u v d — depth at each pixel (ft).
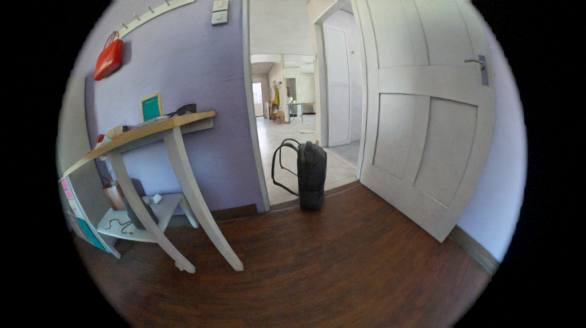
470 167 0.908
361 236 2.191
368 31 2.175
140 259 1.155
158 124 0.732
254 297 1.265
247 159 2.573
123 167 0.757
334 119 6.725
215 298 1.120
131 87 1.233
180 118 0.879
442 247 1.190
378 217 2.542
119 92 1.096
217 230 1.360
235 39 1.737
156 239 1.047
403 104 2.150
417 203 2.043
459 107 0.998
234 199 2.769
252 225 2.721
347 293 1.226
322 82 6.050
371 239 2.067
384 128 2.802
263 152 7.164
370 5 1.686
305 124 14.867
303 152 2.794
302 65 18.454
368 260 1.676
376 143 3.137
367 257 1.736
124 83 1.102
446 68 0.970
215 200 2.632
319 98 6.324
